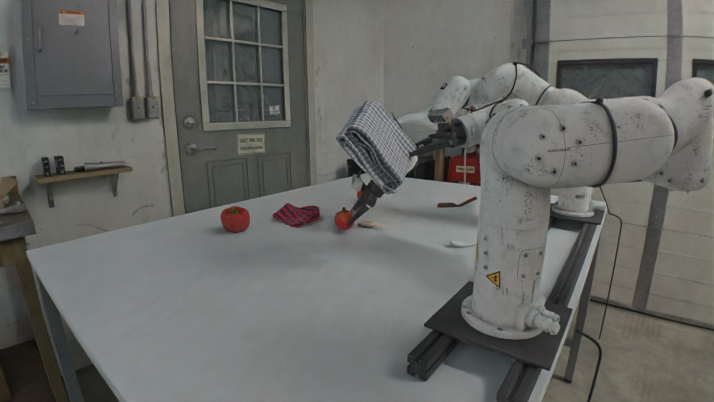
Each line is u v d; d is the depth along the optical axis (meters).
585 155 0.379
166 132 1.821
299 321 0.616
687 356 1.589
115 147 1.664
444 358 0.508
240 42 2.068
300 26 2.377
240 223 1.057
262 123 2.255
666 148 0.370
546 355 0.454
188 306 0.664
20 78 1.335
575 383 1.529
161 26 1.720
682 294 1.861
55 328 0.960
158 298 0.691
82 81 1.413
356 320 0.617
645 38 1.808
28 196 1.418
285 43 2.299
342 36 2.672
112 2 1.444
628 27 1.855
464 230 1.078
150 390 0.448
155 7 1.693
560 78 2.152
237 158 2.163
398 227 1.113
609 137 0.372
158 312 0.640
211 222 1.187
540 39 2.189
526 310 0.489
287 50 2.318
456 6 2.570
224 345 0.550
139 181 1.769
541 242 0.484
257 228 1.120
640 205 1.968
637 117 0.367
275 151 2.367
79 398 1.021
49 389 1.176
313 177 2.626
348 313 0.639
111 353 0.518
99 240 1.014
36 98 1.297
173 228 1.127
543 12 2.147
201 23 1.879
